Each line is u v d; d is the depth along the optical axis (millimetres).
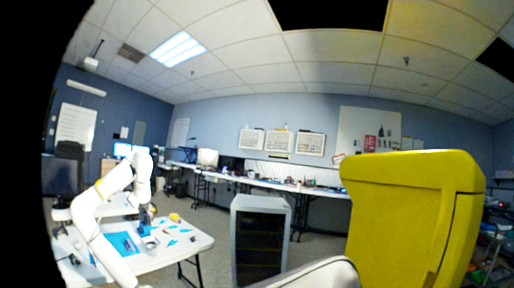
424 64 1598
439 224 397
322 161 3033
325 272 178
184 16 960
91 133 1145
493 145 2316
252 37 1587
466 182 340
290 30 1480
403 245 511
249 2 1017
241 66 2270
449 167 396
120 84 1823
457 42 990
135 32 770
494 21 416
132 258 378
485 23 524
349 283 186
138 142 2891
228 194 3342
